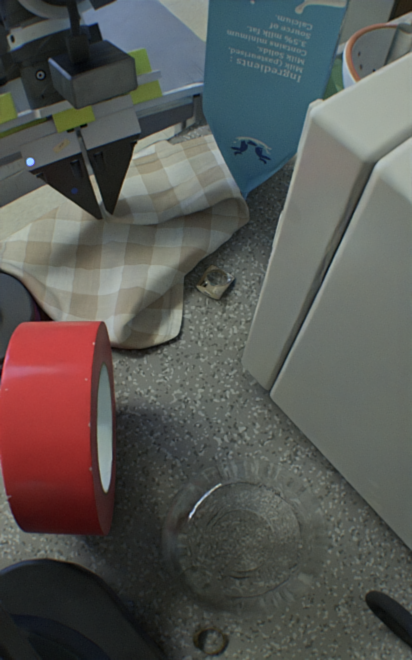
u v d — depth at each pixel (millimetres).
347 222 222
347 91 198
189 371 438
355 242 220
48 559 345
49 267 465
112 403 399
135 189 489
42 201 1579
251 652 359
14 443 286
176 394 430
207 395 431
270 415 427
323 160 205
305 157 213
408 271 204
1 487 398
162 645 359
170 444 416
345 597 375
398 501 341
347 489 406
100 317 445
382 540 392
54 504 295
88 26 380
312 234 243
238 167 460
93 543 386
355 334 264
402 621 255
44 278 458
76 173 426
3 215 1558
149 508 397
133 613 368
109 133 410
